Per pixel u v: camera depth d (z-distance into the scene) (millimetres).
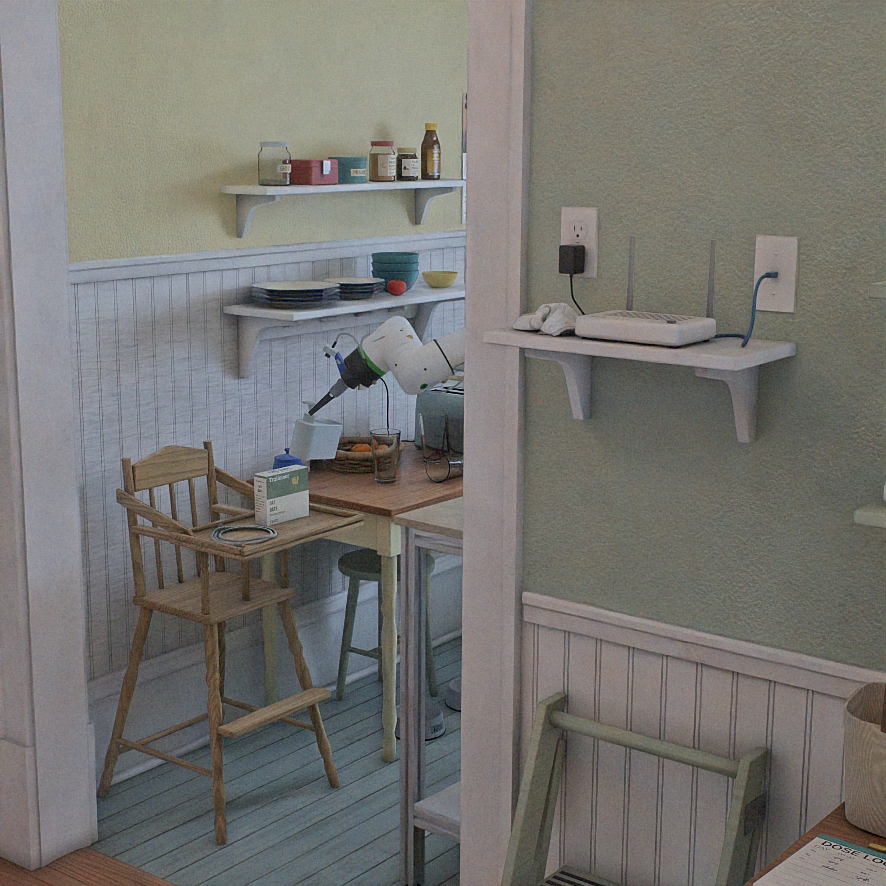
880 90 2170
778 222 2294
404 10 4793
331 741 4485
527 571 2684
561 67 2481
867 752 2119
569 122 2488
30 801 3674
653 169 2408
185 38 4097
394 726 4322
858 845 2114
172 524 3828
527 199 2556
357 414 4864
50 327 3531
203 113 4182
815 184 2250
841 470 2296
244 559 3630
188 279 4216
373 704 4772
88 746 3797
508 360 2611
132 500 3907
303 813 4017
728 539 2431
